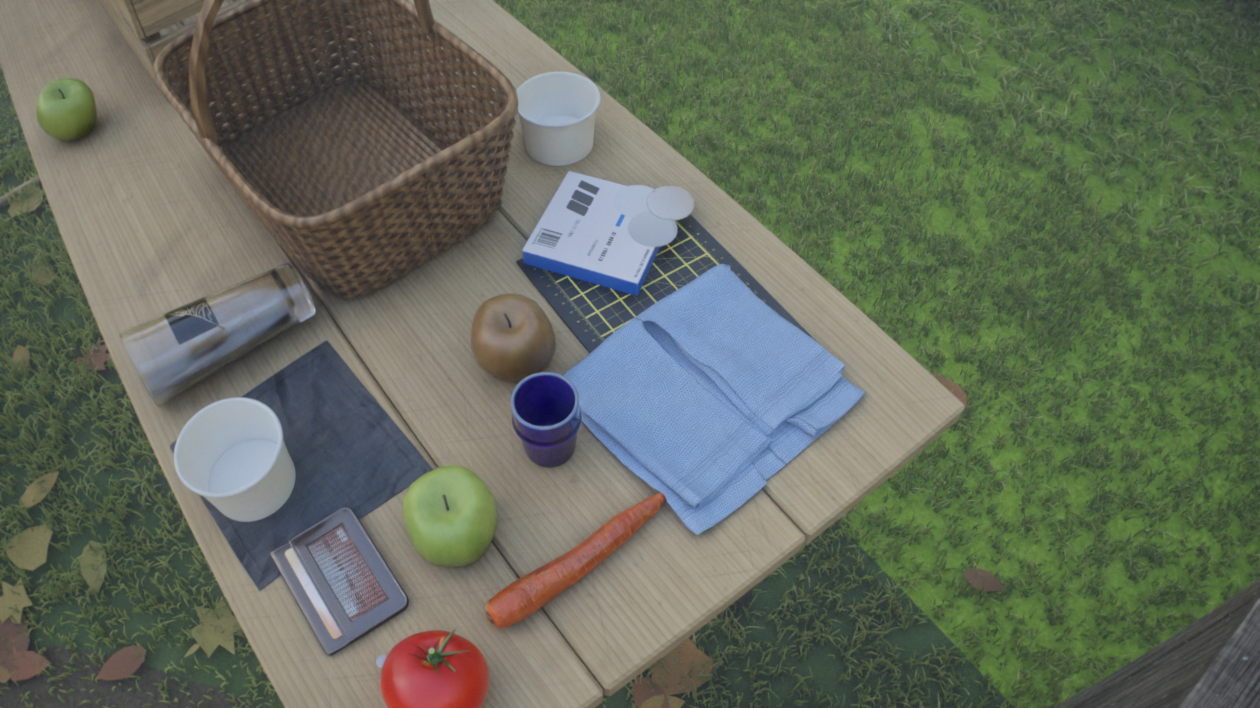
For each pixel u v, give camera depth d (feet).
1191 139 6.808
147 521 4.926
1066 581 4.678
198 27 2.232
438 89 2.926
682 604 2.158
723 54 7.342
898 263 6.032
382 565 2.184
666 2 7.715
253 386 2.517
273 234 2.599
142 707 4.294
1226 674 1.869
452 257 2.799
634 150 3.085
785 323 2.601
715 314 2.624
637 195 2.860
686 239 2.835
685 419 2.419
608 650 2.091
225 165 2.400
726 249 2.821
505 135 2.575
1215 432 5.203
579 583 2.189
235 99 3.036
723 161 6.581
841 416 2.454
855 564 4.819
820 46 7.386
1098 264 6.045
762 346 2.561
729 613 4.665
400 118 3.156
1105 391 5.397
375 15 3.035
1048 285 5.942
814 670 4.480
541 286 2.722
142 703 4.307
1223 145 6.841
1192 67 7.597
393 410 2.476
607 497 2.325
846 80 7.082
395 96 3.176
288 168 3.011
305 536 2.221
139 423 5.310
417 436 2.437
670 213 2.810
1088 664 4.429
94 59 3.477
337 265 2.510
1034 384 5.419
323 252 2.418
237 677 4.420
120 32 3.534
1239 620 1.987
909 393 2.511
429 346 2.601
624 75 7.050
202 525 2.262
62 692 4.309
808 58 7.276
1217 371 5.485
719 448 2.377
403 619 2.129
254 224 2.888
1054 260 6.024
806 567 4.812
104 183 3.021
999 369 5.517
